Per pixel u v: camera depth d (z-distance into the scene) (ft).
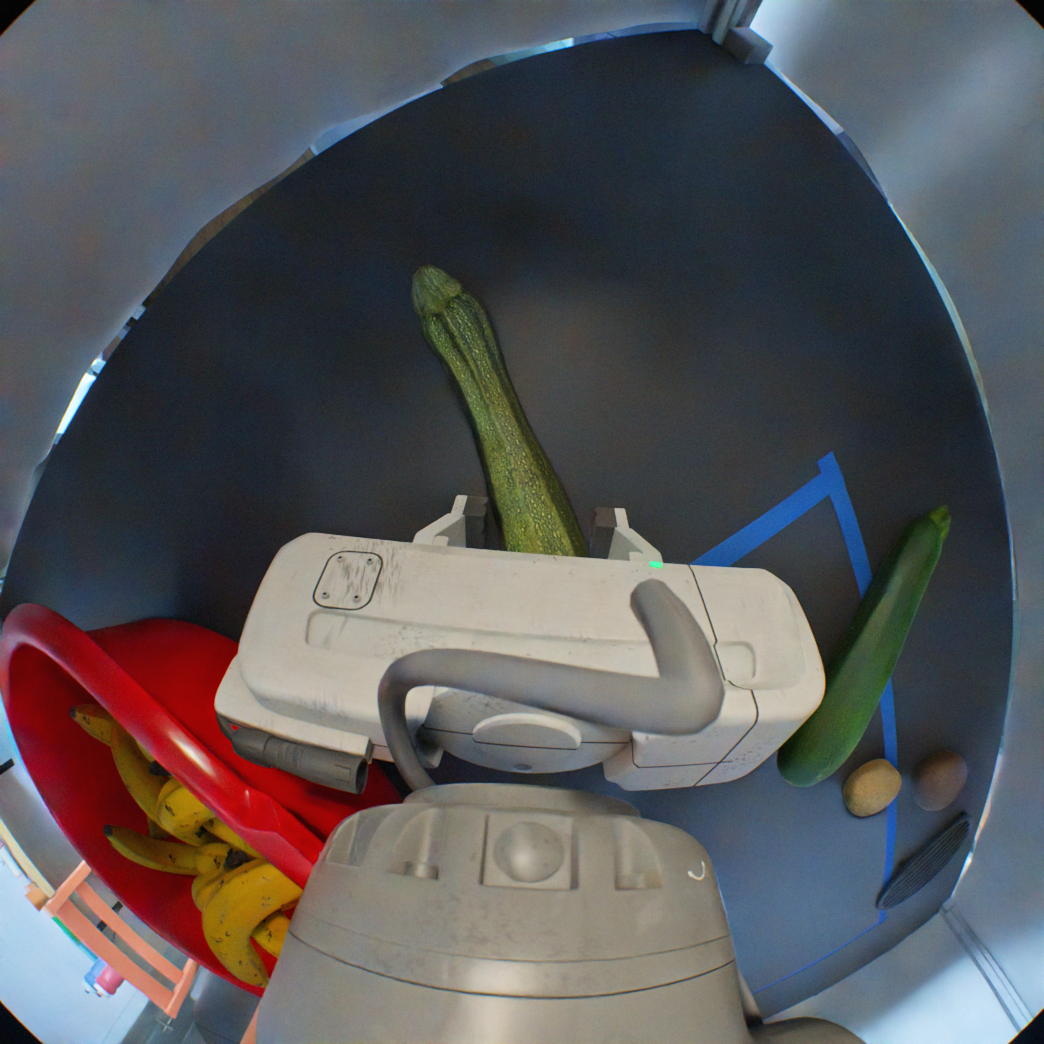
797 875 0.856
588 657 0.421
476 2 0.415
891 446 0.700
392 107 2.295
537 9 0.467
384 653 0.407
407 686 0.244
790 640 0.414
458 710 0.370
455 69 0.614
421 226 0.686
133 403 0.747
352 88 0.541
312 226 0.689
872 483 0.712
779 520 0.729
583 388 0.717
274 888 0.512
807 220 0.646
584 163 0.657
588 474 0.734
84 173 0.280
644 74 0.608
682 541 0.742
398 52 0.480
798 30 0.381
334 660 0.383
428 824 0.215
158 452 0.759
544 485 0.637
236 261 0.700
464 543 0.655
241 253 0.697
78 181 0.282
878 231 0.631
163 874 0.681
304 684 0.357
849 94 0.461
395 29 0.411
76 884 0.919
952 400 0.673
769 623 0.447
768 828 0.825
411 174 0.670
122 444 0.761
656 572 0.510
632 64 0.604
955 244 0.505
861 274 0.654
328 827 0.499
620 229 0.675
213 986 0.607
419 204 0.680
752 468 0.721
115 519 0.786
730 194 0.651
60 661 0.331
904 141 0.430
